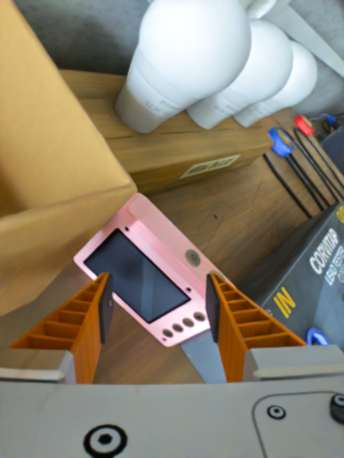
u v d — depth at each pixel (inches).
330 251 11.92
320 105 43.91
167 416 2.61
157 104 8.48
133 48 12.25
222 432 2.45
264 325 4.67
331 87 38.05
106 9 9.76
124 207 6.84
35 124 5.32
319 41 20.59
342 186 29.43
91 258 7.70
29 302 6.86
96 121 8.48
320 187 24.88
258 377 3.33
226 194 14.72
